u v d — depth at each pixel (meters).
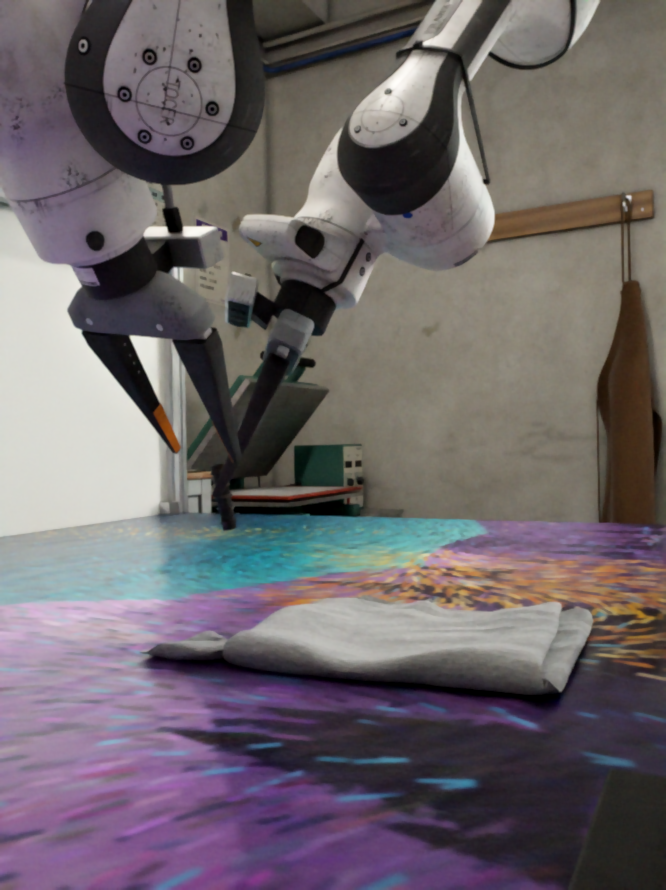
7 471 1.279
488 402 2.811
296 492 2.404
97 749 0.366
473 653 0.441
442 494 2.894
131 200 0.508
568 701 0.419
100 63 0.373
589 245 2.646
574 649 0.488
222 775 0.334
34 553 1.061
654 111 2.548
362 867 0.260
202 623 0.621
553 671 0.446
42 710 0.423
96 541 1.181
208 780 0.330
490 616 0.578
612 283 2.613
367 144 0.596
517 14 0.648
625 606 0.650
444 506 2.891
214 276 2.883
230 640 0.497
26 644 0.567
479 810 0.298
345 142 0.615
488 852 0.267
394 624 0.563
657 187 2.546
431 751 0.355
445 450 2.888
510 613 0.568
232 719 0.402
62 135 0.466
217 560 0.959
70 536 1.256
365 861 0.263
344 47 3.066
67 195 0.482
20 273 1.311
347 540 1.127
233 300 0.680
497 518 2.800
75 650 0.547
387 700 0.427
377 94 0.609
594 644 0.533
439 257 0.693
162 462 1.633
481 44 0.622
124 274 0.539
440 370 2.894
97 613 0.667
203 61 0.376
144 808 0.306
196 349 0.568
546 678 0.436
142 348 1.584
